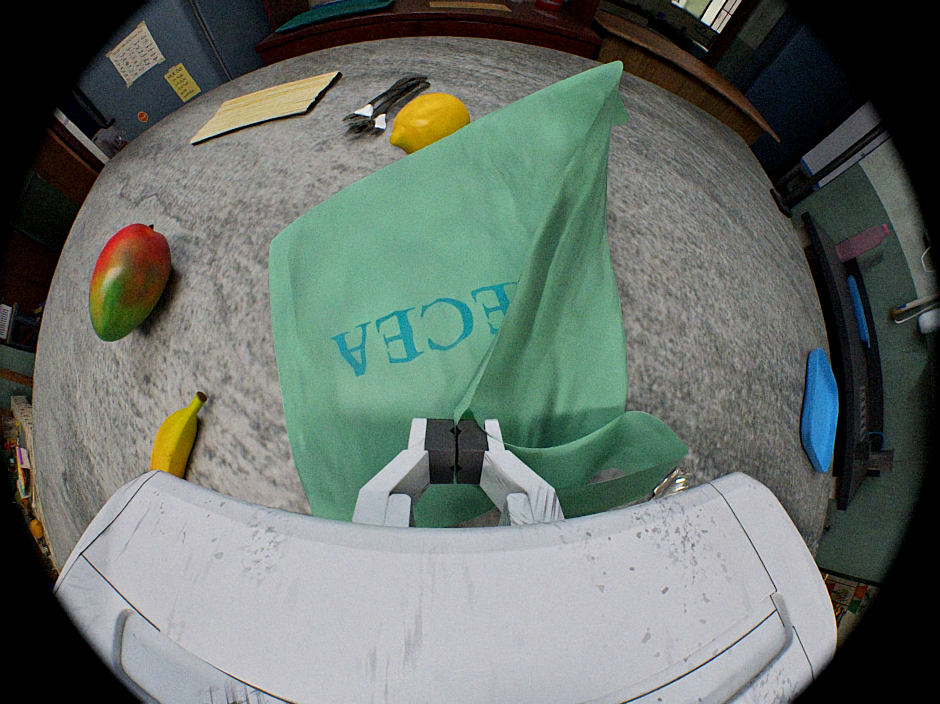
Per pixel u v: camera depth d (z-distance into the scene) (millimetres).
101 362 150
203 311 177
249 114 220
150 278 135
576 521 50
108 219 186
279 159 212
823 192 381
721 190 261
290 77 253
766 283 235
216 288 181
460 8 364
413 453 77
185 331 172
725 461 184
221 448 158
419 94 242
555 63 291
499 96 250
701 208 243
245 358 173
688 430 187
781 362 214
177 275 180
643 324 201
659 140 265
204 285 181
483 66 268
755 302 224
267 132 221
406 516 57
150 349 164
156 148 220
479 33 422
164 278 156
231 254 188
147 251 125
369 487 63
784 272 249
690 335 204
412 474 73
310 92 225
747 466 185
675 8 914
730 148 309
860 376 270
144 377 158
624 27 497
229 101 225
